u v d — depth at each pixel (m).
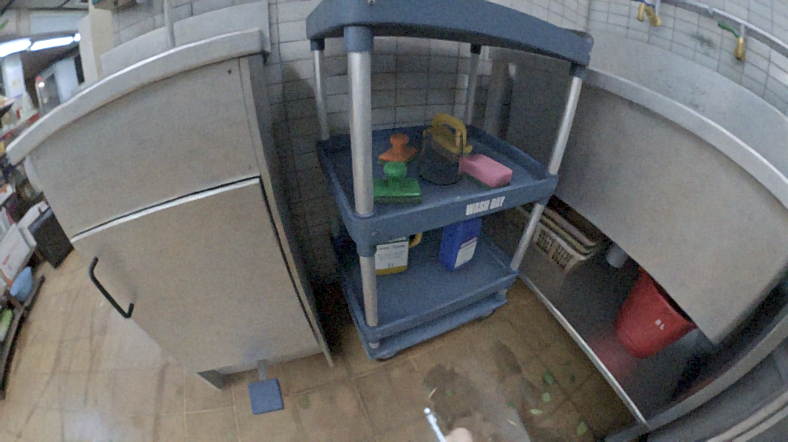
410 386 0.716
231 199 0.320
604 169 0.488
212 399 0.607
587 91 0.461
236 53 0.209
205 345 0.459
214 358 0.496
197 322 0.414
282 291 0.457
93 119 0.169
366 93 0.276
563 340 0.807
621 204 0.465
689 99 0.447
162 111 0.222
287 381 0.703
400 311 0.654
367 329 0.571
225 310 0.427
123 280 0.293
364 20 0.214
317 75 0.515
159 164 0.254
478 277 0.744
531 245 0.890
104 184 0.220
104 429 0.360
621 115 0.402
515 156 0.633
